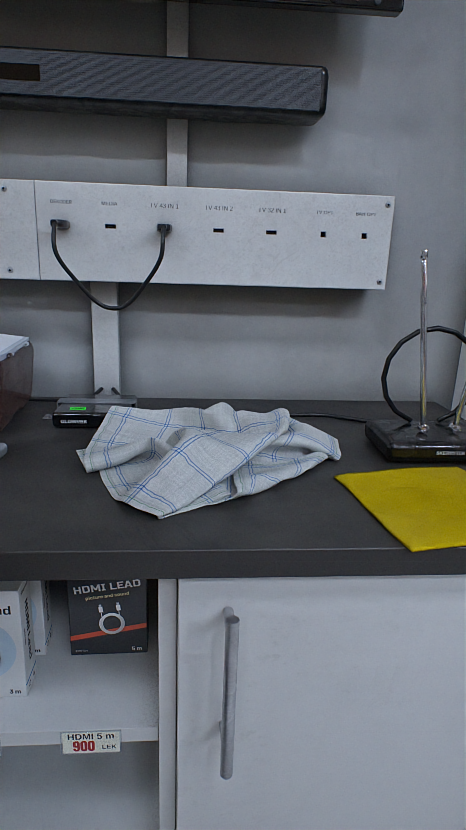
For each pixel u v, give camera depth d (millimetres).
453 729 548
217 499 528
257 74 690
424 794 572
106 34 742
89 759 755
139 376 886
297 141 800
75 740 555
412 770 561
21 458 621
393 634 508
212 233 757
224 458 557
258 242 765
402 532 477
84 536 458
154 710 580
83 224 741
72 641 648
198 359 885
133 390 892
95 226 743
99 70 676
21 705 581
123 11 736
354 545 459
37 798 699
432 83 790
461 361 908
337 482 585
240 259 770
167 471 523
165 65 680
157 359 880
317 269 782
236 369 894
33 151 778
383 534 479
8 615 561
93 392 888
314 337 888
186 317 863
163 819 582
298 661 509
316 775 553
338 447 661
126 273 764
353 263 783
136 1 734
